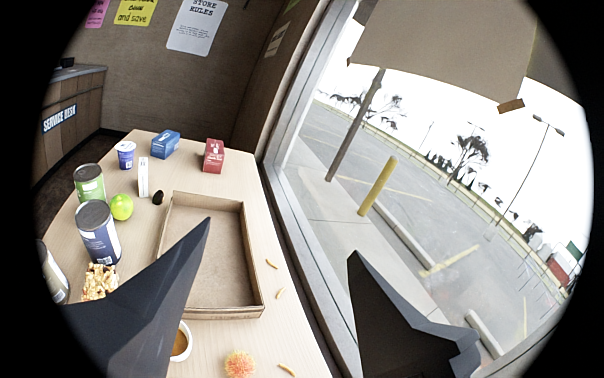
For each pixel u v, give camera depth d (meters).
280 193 0.851
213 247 0.388
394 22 0.416
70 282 0.127
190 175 0.569
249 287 0.348
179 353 0.164
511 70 0.173
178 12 1.287
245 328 0.276
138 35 1.204
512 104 0.182
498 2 0.149
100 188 0.247
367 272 0.095
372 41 0.495
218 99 2.108
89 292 0.133
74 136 0.972
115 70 1.272
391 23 0.426
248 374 0.190
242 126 1.703
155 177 0.474
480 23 0.204
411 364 0.054
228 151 0.840
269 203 0.807
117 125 1.633
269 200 0.826
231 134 2.428
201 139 2.291
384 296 0.081
